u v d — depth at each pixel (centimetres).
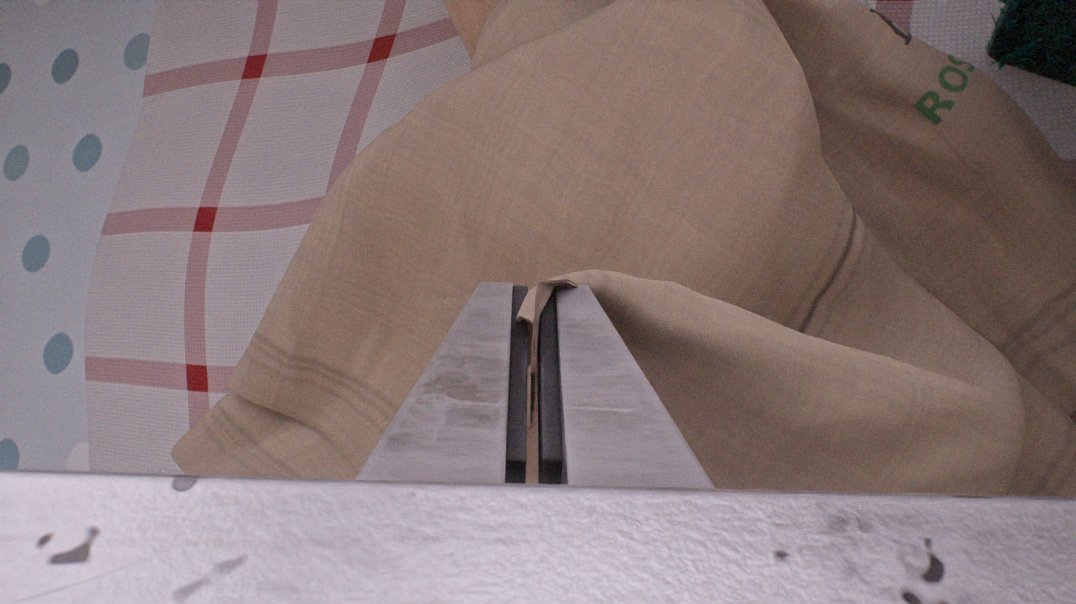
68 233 29.3
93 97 30.2
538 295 8.7
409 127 18.6
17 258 30.1
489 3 19.4
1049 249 16.2
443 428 7.1
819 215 14.8
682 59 14.8
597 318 9.0
